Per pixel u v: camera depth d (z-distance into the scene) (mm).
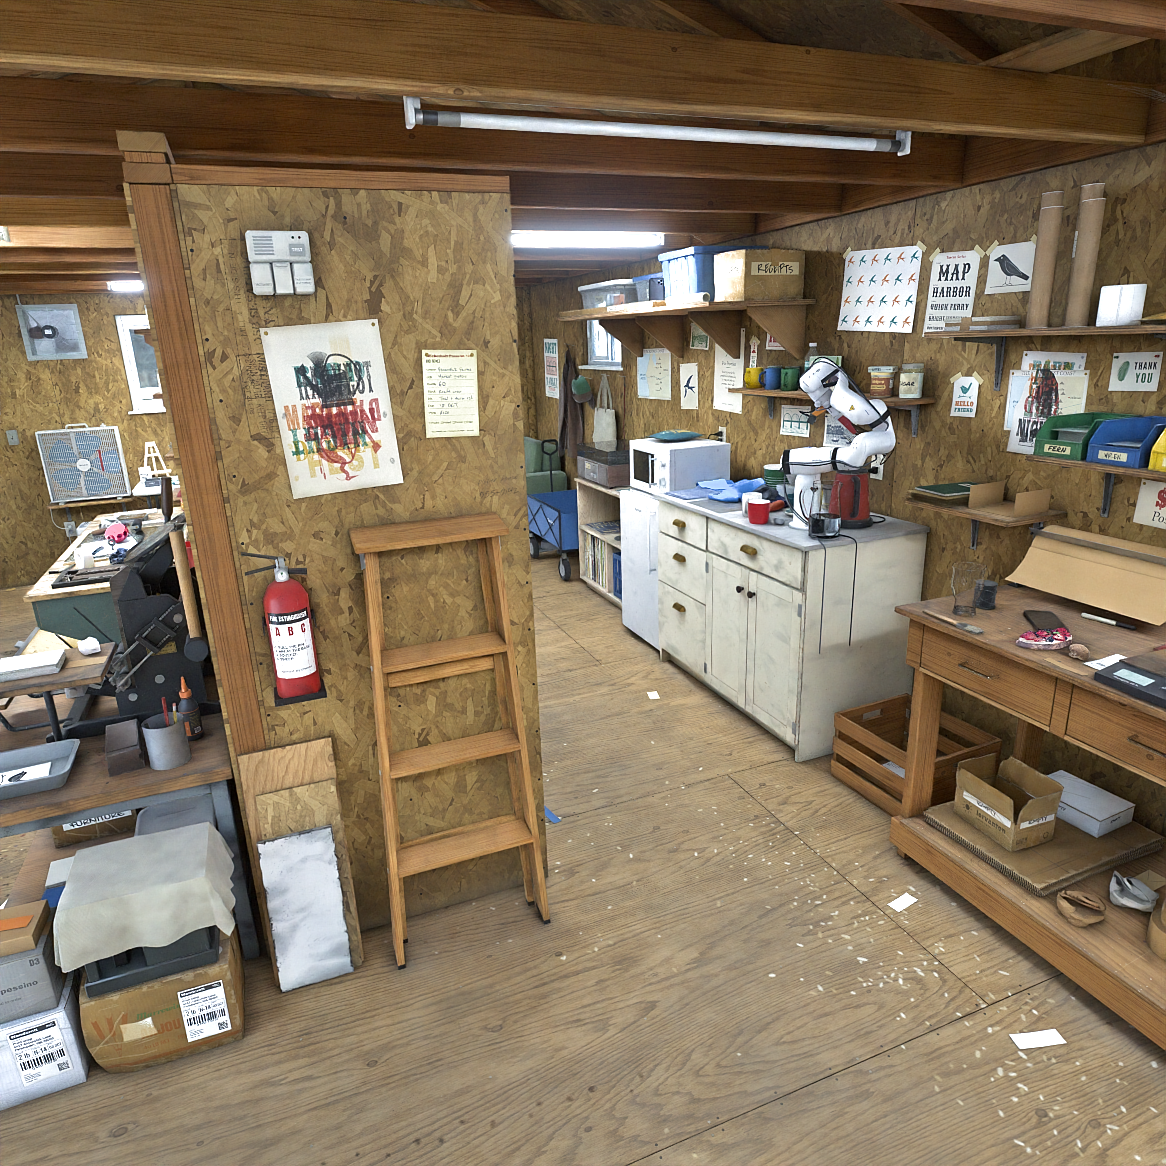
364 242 1844
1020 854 2242
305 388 1878
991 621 2181
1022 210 2526
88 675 1944
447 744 2166
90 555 2906
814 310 3508
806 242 3493
